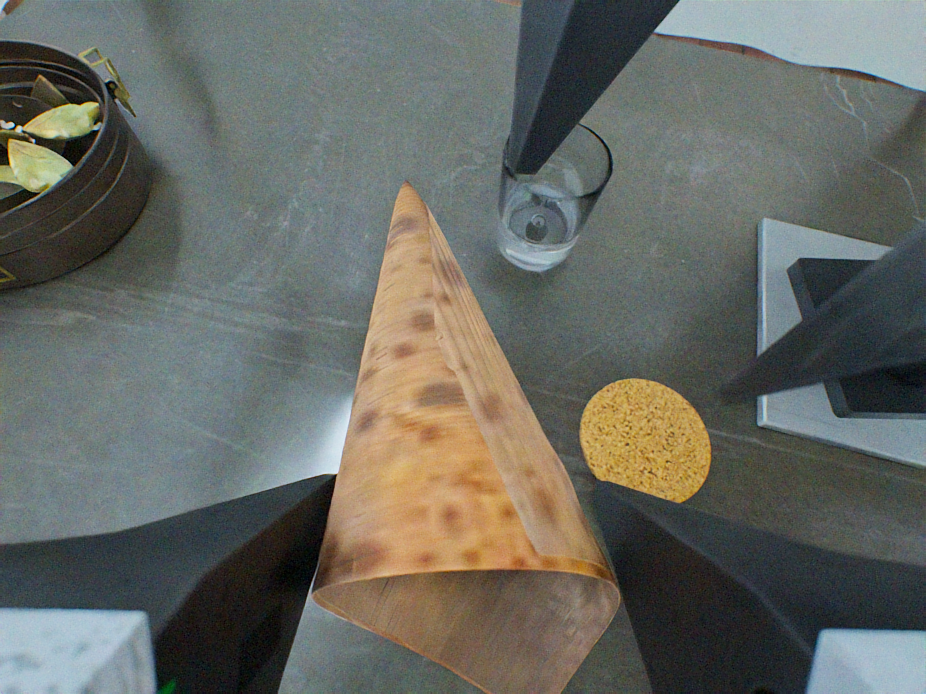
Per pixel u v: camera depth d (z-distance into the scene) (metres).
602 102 0.541
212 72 0.530
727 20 0.576
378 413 0.084
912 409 0.374
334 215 0.457
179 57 0.538
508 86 0.544
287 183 0.471
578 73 0.082
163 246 0.434
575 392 0.395
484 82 0.545
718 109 0.546
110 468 0.352
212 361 0.390
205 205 0.455
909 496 0.372
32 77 0.446
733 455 0.379
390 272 0.101
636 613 0.078
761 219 0.481
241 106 0.511
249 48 0.550
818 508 0.365
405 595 0.102
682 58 0.580
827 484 0.373
